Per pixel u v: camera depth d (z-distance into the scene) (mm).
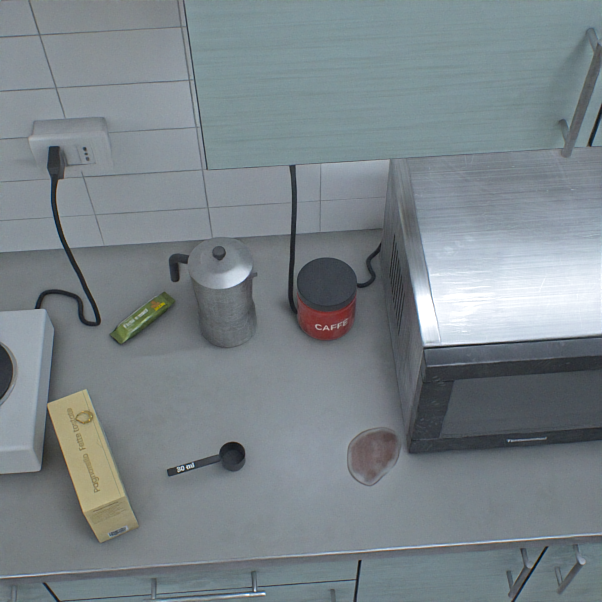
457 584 1620
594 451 1468
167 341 1595
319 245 1708
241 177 1586
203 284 1438
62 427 1367
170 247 1710
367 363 1565
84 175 1555
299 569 1492
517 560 1531
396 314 1484
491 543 1390
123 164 1539
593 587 1694
